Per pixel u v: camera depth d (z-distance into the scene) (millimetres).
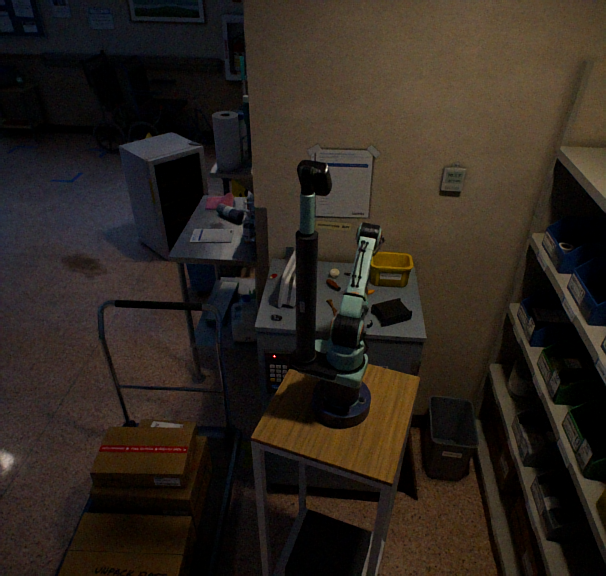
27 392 2934
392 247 2107
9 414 2801
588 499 1428
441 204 1973
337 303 1904
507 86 1696
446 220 2012
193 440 2058
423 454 2629
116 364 3132
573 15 1558
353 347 1287
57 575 1922
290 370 1572
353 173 1923
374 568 1527
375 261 2034
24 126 6248
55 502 2379
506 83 1691
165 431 2051
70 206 4880
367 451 1332
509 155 1835
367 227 1372
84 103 6363
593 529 1379
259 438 1361
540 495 1773
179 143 3907
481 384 2482
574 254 1690
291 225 2084
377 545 1447
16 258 4107
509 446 2045
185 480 1935
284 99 1782
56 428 2728
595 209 1932
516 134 1788
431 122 1788
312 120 1818
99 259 4114
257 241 2141
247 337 2838
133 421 2483
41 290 3753
